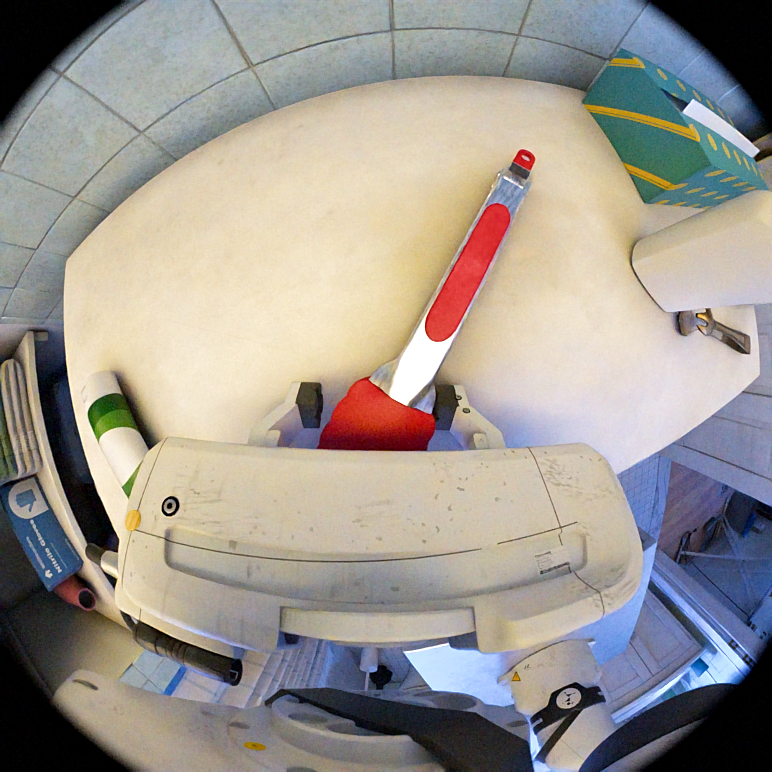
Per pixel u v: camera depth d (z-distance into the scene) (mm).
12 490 176
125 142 110
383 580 70
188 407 171
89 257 166
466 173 148
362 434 133
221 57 83
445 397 136
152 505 75
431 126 145
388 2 67
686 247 88
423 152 148
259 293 162
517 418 161
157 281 164
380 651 1152
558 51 96
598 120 128
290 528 78
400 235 155
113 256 164
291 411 127
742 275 57
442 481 93
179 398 171
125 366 172
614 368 155
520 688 235
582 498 85
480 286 130
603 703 129
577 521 79
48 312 244
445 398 136
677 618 565
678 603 599
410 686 741
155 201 158
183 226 159
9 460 164
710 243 69
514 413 161
